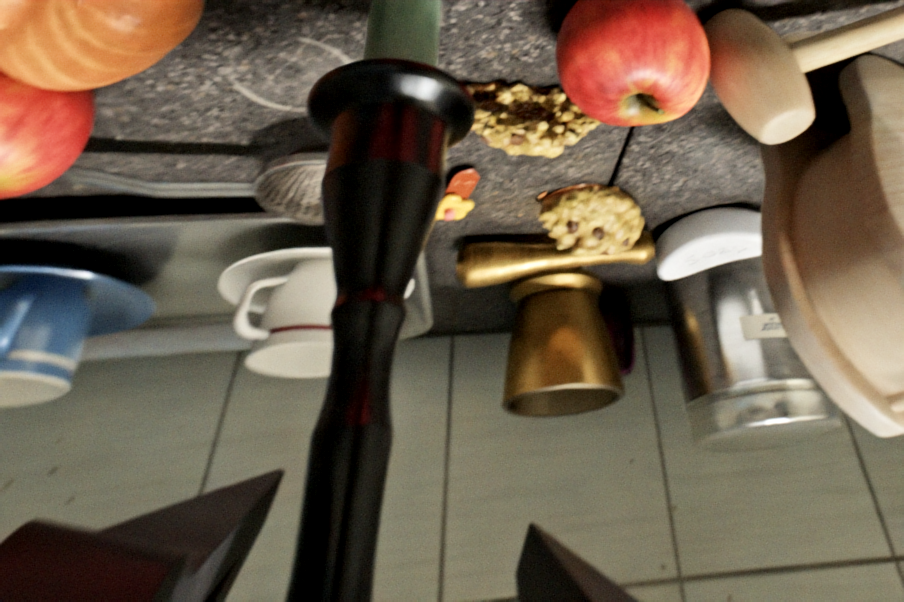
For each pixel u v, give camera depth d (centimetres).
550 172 42.1
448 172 41.0
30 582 7.5
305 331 41.6
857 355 28.6
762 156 37.5
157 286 49.4
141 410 56.5
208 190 34.4
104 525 51.4
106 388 57.3
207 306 53.2
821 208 31.5
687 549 55.3
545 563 13.7
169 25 24.3
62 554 7.8
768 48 28.5
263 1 28.6
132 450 54.6
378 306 17.2
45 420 55.3
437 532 53.6
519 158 40.5
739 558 55.5
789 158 36.6
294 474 54.9
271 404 58.0
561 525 55.1
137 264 46.3
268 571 50.7
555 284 53.7
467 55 32.6
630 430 60.7
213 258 46.8
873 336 27.9
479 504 55.2
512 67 33.7
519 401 52.8
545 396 54.5
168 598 8.4
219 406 57.4
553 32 31.9
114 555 8.0
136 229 42.5
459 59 32.8
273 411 57.7
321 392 59.2
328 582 13.5
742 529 56.9
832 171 32.6
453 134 22.8
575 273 54.1
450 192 40.7
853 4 32.4
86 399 56.6
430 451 57.3
